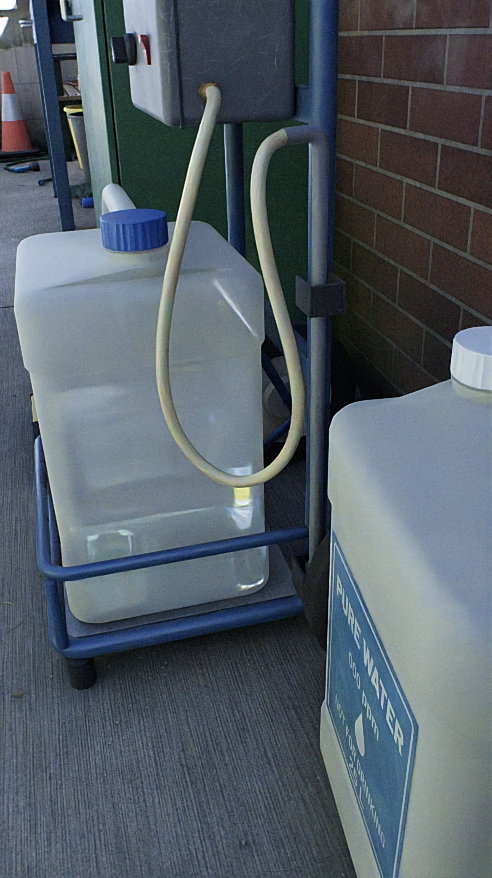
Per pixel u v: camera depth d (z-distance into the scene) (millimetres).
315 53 621
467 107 1030
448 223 1132
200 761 780
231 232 1019
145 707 846
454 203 1106
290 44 662
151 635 867
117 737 810
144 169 1462
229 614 890
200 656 914
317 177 626
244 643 932
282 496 1224
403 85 1200
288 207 1572
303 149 1523
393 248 1332
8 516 1195
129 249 708
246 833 706
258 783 755
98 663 908
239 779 760
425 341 1266
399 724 495
